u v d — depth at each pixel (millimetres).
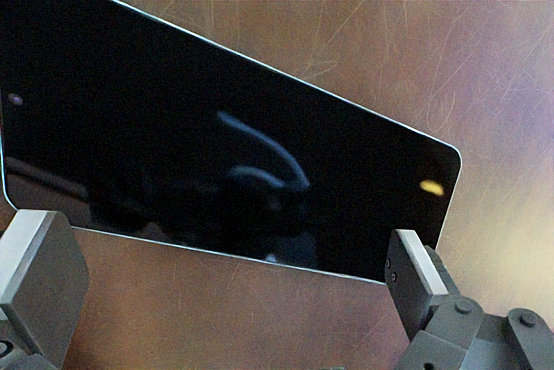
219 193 160
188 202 157
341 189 181
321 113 164
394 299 136
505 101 207
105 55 129
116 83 133
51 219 91
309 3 154
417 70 182
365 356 237
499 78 200
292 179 170
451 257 234
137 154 144
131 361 181
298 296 202
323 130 167
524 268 263
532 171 233
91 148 138
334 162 174
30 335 79
